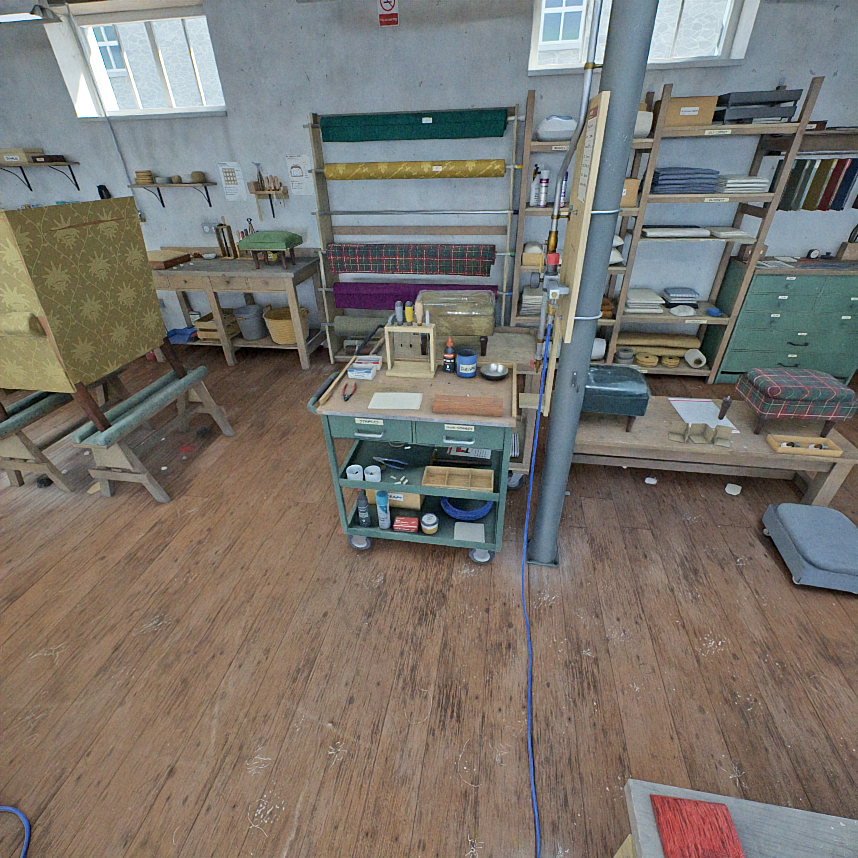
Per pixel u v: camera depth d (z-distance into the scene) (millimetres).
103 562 2139
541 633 1772
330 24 3113
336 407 1676
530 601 1899
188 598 1952
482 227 3641
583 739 1451
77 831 1282
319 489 2568
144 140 3738
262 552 2169
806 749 1413
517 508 2394
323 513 2395
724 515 2312
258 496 2528
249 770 1399
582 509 2375
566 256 1430
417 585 1983
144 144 3755
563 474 1786
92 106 3840
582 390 1585
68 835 1274
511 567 2056
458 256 3465
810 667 1633
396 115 3199
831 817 626
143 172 3727
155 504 2490
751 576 1983
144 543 2238
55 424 3276
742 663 1651
